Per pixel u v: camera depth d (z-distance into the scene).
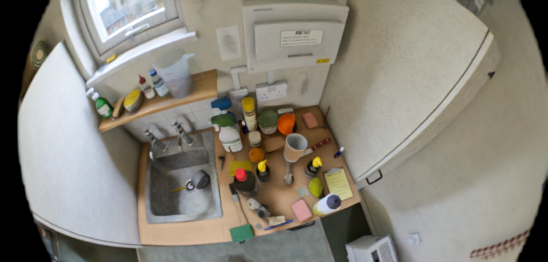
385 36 0.401
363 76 0.564
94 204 0.298
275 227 0.641
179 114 0.738
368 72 0.531
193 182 0.794
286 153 0.766
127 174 0.600
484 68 0.178
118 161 0.549
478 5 0.133
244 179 0.560
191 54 0.527
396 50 0.380
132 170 0.655
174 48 0.478
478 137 0.387
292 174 0.780
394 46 0.382
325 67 0.787
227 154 0.816
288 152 0.745
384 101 0.489
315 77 0.828
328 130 0.928
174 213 0.758
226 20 0.471
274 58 0.572
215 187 0.716
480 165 0.371
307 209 0.667
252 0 0.422
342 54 0.653
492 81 0.265
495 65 0.198
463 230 0.401
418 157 0.804
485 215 0.278
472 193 0.401
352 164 0.767
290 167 0.799
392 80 0.432
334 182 0.762
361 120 0.639
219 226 0.621
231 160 0.800
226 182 0.737
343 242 1.312
